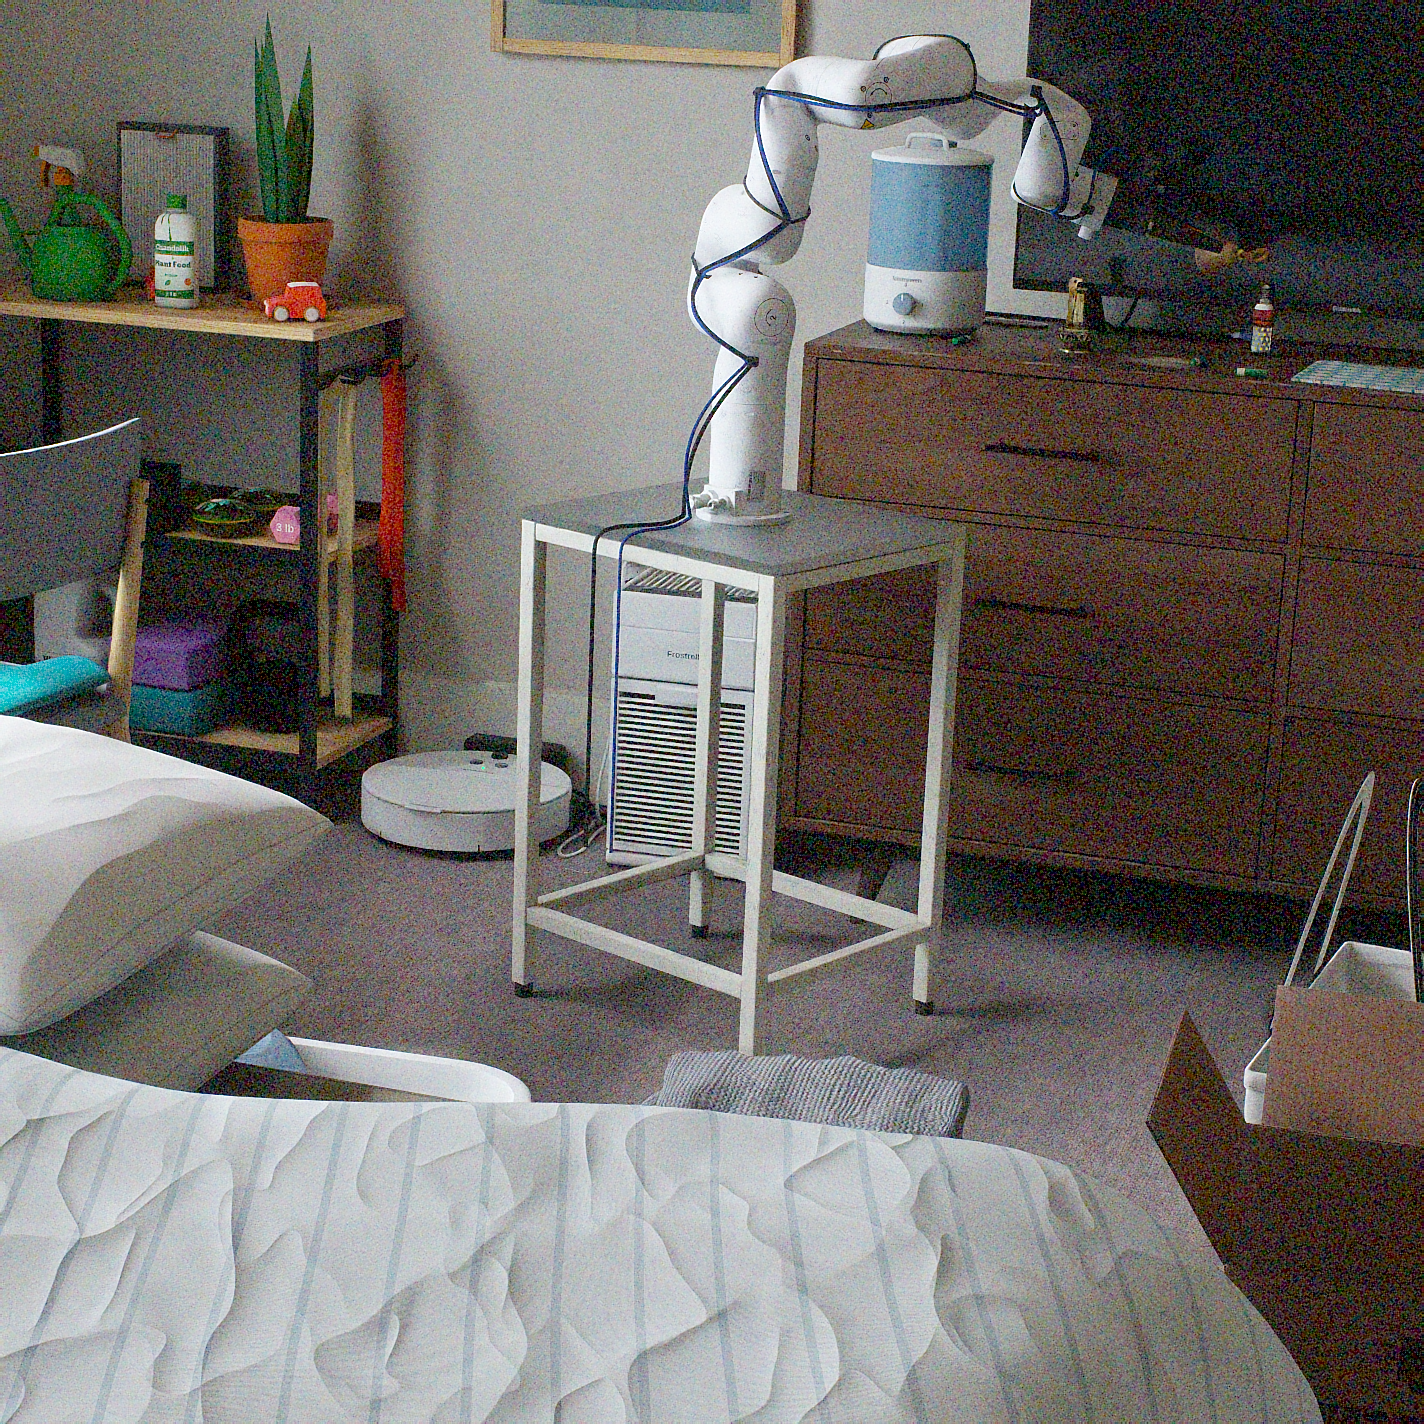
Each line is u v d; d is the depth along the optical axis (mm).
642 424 4753
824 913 4428
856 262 4576
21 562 3473
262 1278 1607
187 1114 1807
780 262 3766
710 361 4691
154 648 4792
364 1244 1647
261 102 4624
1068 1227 1710
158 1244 1642
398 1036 3883
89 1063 2280
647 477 4772
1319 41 4095
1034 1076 3833
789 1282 1613
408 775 4732
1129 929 4410
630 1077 3778
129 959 2241
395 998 4017
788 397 4664
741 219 3755
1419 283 4129
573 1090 3729
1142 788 4140
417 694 4983
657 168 4644
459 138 4739
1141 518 4050
